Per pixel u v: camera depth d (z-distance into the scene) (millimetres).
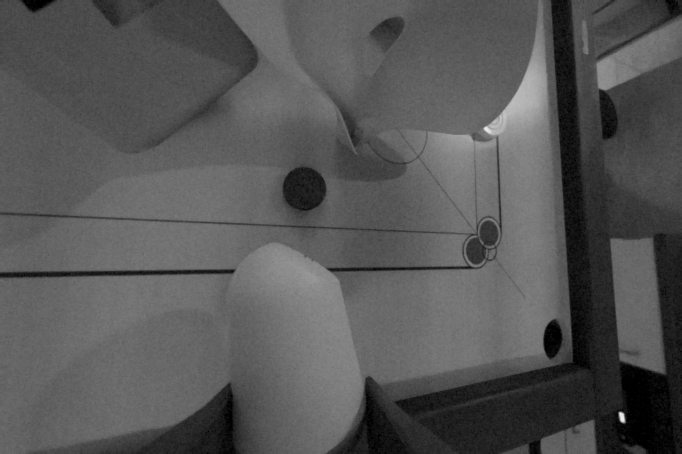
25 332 130
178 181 159
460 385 221
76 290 138
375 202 206
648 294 775
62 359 134
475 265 238
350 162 201
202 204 162
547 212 281
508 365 243
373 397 110
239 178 171
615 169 1161
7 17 73
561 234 286
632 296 808
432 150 231
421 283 216
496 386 222
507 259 253
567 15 298
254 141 177
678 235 770
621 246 837
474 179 246
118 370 141
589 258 270
